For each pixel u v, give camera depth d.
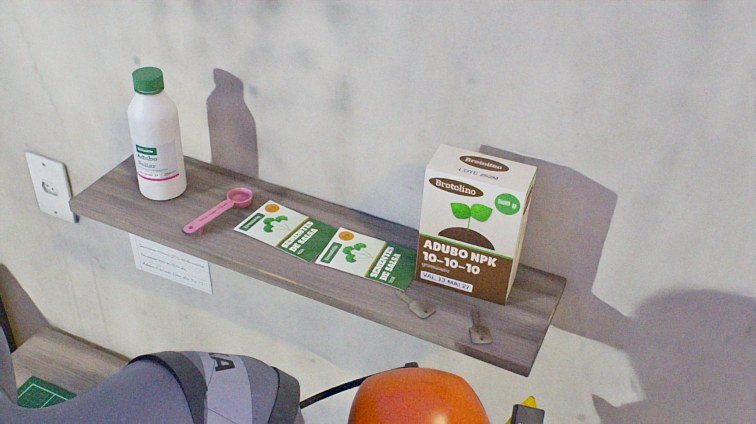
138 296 1.365
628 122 0.823
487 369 1.107
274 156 1.056
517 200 0.827
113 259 1.336
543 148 0.881
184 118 1.087
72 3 1.058
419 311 0.897
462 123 0.907
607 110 0.826
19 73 1.179
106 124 1.160
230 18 0.963
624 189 0.867
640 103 0.807
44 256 1.419
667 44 0.764
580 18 0.785
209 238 0.980
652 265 0.905
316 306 1.186
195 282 1.274
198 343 1.367
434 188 0.855
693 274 0.889
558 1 0.785
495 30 0.829
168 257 1.268
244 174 1.098
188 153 1.121
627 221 0.887
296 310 1.210
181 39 1.013
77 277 1.412
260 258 0.956
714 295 0.892
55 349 1.476
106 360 1.462
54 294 1.475
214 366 0.596
